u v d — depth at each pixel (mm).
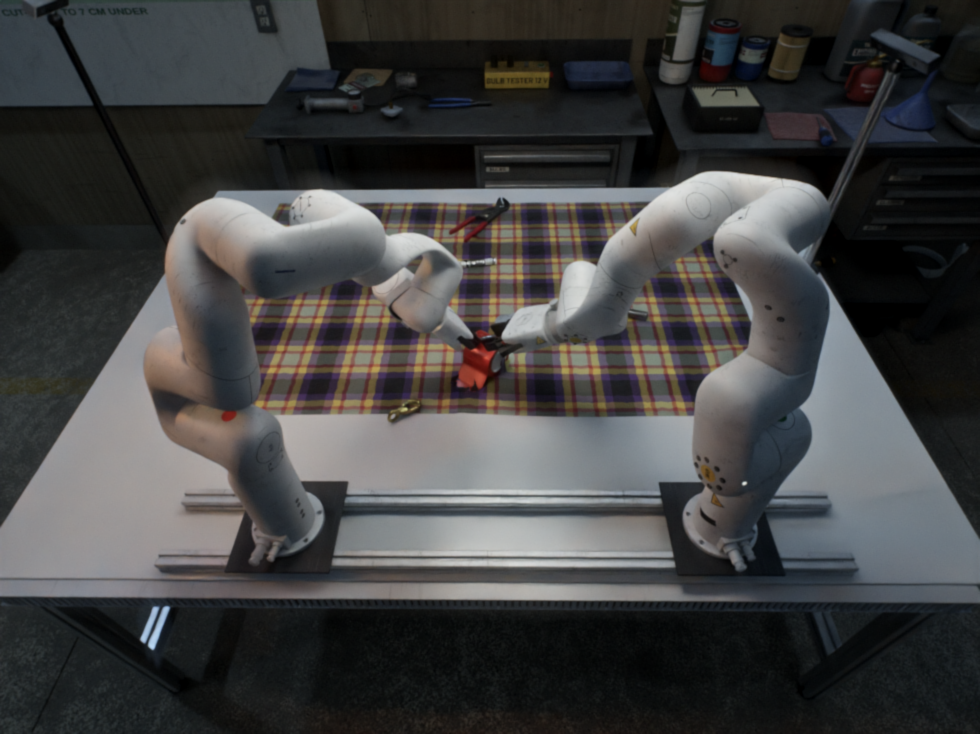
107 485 1150
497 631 1706
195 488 1143
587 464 1167
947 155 1899
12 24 2237
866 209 2044
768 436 784
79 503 1124
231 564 997
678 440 1204
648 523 1077
